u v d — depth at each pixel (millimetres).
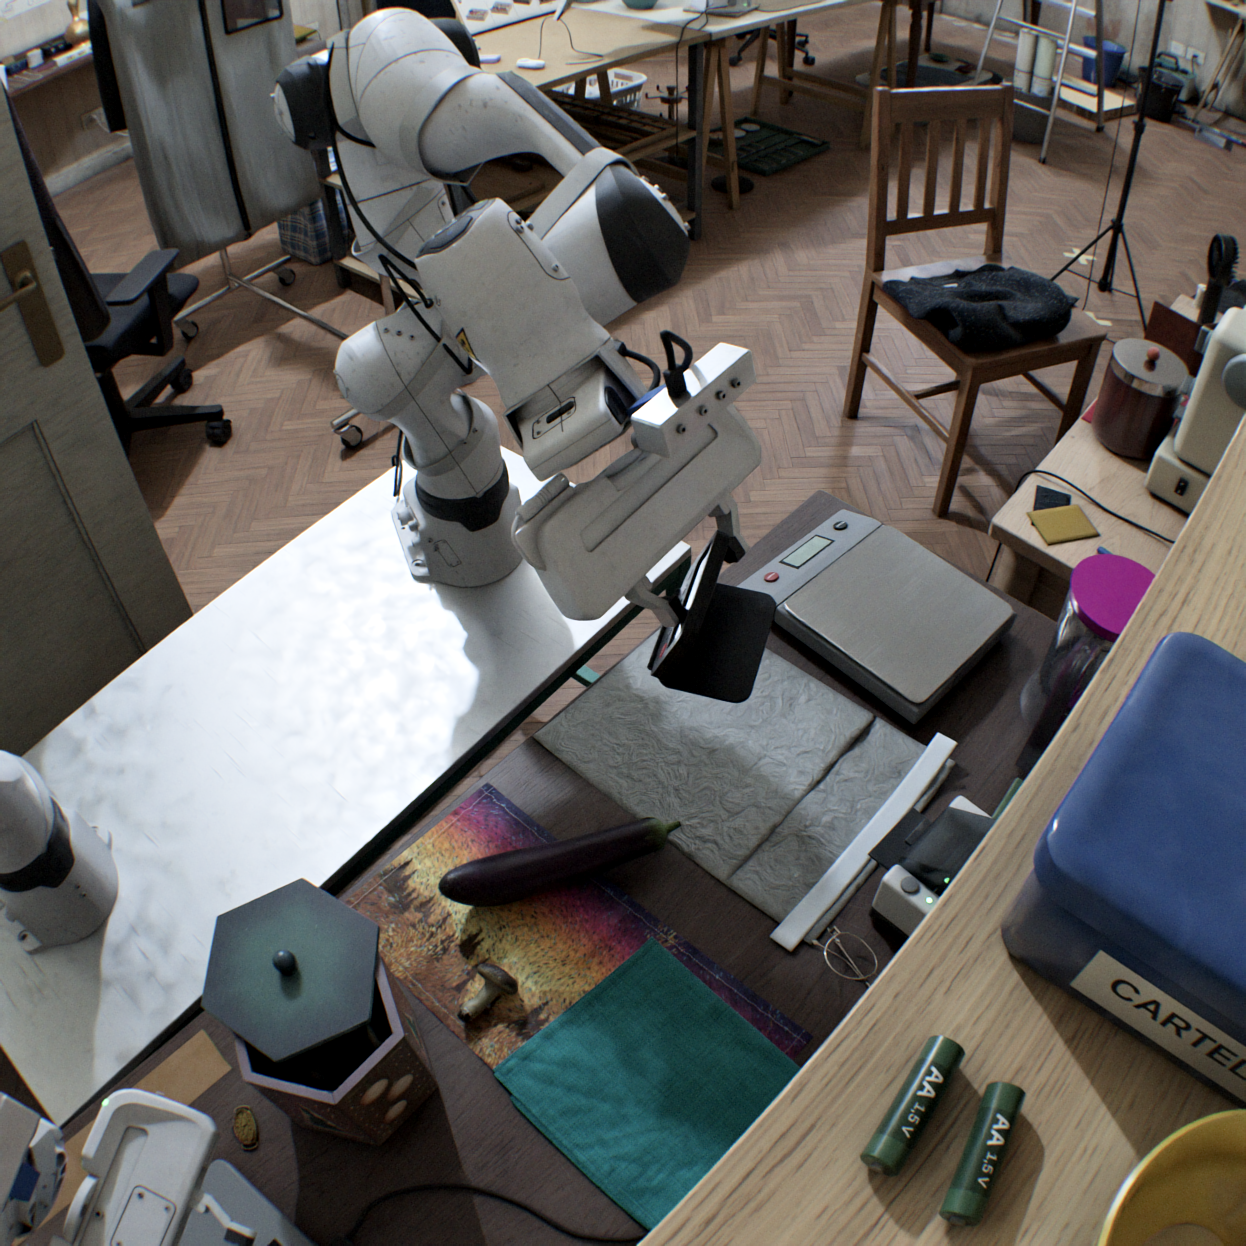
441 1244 697
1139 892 277
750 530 2304
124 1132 529
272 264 3072
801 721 1035
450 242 630
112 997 955
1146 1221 255
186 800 1128
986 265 2193
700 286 3045
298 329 2969
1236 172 4069
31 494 1393
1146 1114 292
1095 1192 275
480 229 627
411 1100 760
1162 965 272
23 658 1514
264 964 718
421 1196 725
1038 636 1106
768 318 2913
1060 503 1255
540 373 656
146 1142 530
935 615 1078
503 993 849
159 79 2194
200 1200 524
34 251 1187
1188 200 3731
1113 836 292
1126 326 2940
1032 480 1288
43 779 1145
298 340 2924
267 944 730
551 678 1252
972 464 2455
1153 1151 241
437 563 1334
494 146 788
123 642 1687
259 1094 780
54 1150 503
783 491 2391
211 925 1020
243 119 2444
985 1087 300
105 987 962
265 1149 746
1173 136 4333
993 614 1077
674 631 739
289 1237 678
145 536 1611
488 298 635
